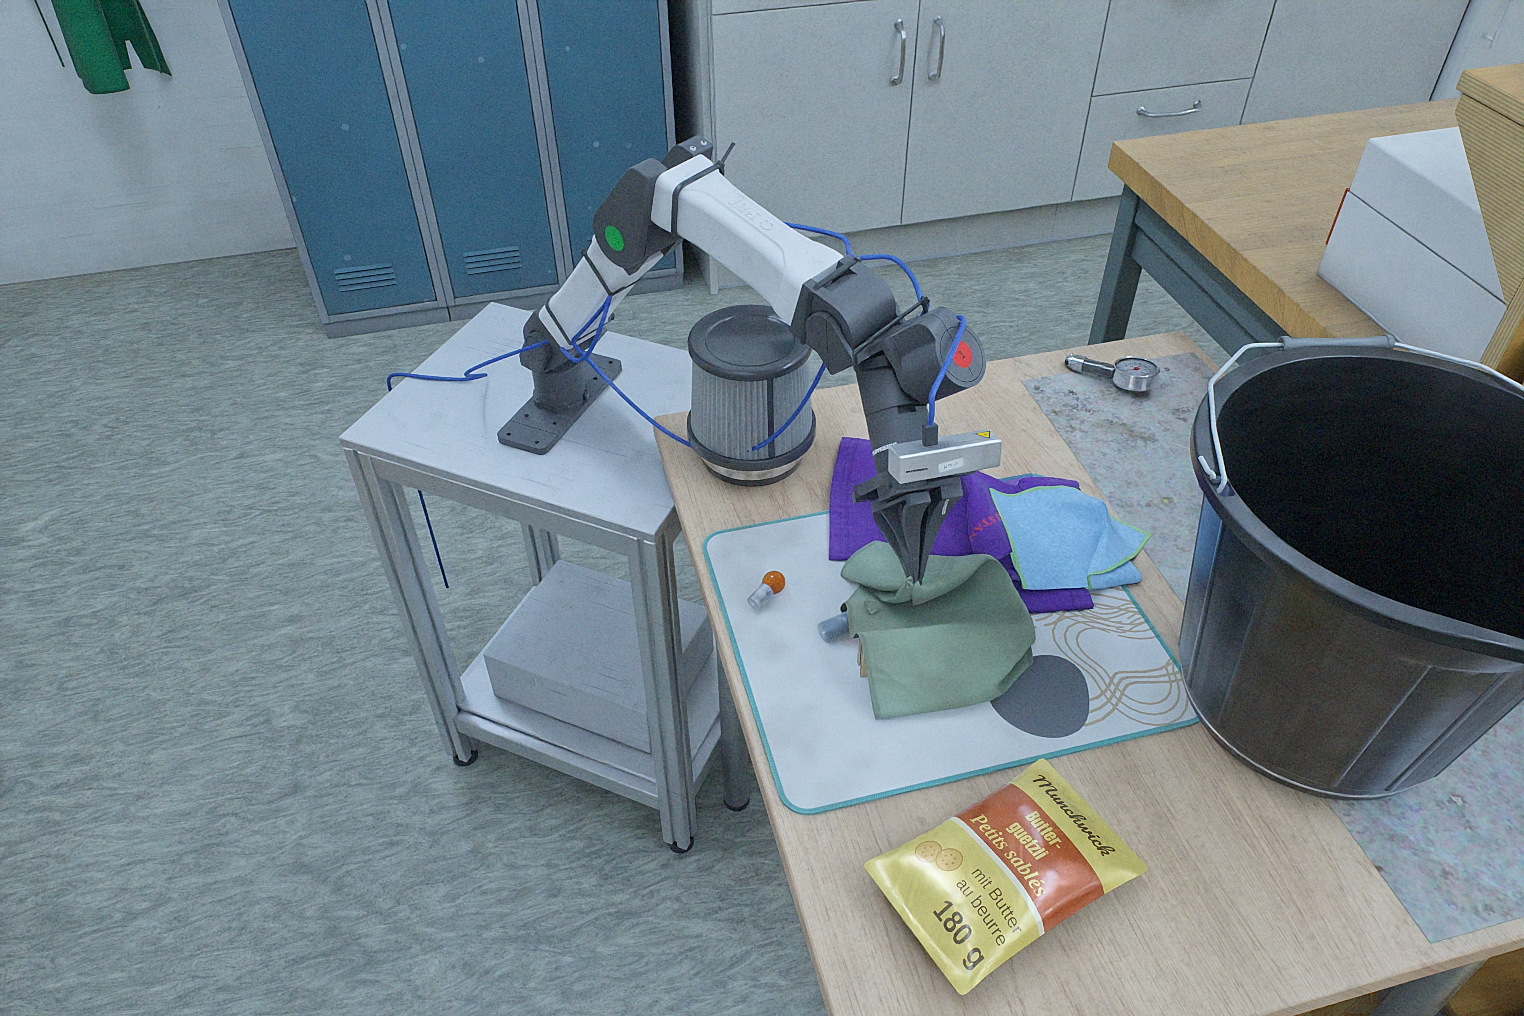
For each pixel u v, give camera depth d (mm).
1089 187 2918
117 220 2907
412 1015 1528
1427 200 1137
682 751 1555
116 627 2051
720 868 1688
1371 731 828
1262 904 858
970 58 2594
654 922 1625
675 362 1478
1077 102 2743
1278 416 957
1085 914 853
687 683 1732
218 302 2869
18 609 2086
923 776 941
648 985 1557
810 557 1134
